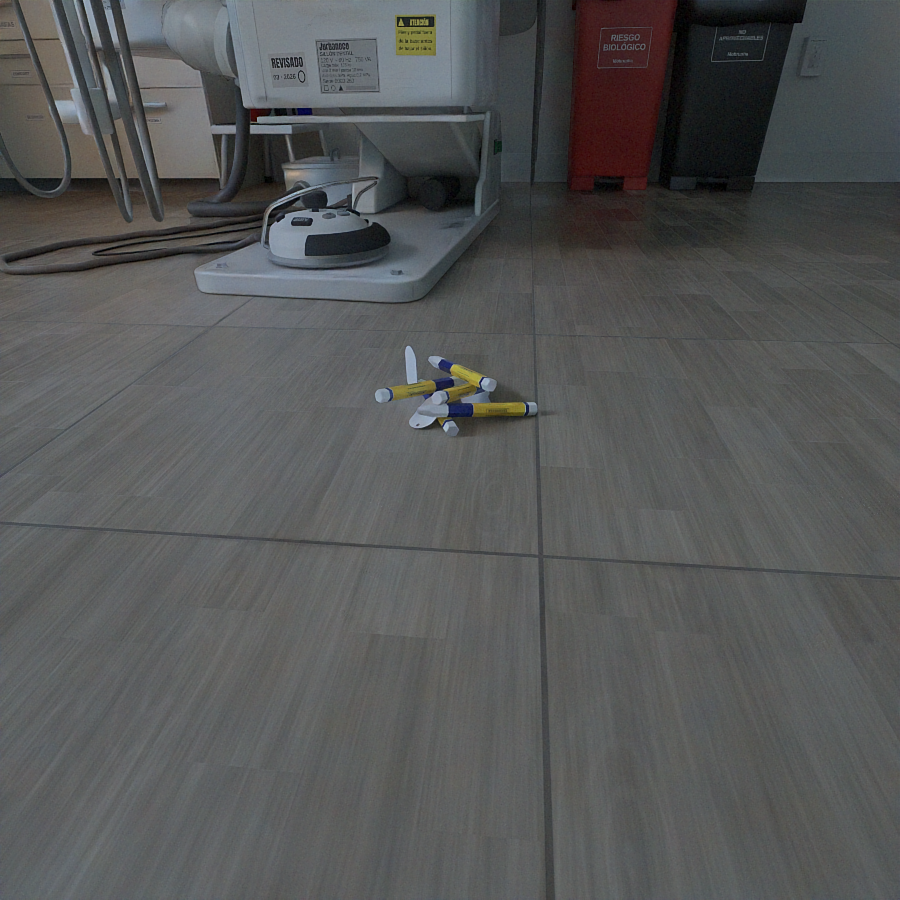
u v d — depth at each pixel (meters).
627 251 1.224
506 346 0.751
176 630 0.348
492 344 0.757
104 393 0.639
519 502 0.456
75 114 1.103
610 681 0.314
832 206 1.718
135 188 2.189
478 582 0.380
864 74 2.073
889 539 0.414
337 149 1.882
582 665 0.323
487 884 0.233
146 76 1.943
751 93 1.889
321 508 0.452
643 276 1.047
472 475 0.490
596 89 1.928
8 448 0.537
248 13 0.906
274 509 0.452
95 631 0.348
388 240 1.024
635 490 0.469
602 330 0.800
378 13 0.872
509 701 0.304
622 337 0.775
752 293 0.947
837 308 0.874
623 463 0.504
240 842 0.247
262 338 0.786
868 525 0.427
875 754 0.278
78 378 0.675
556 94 2.200
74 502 0.462
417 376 0.613
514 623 0.350
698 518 0.437
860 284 0.987
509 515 0.442
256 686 0.314
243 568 0.394
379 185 1.446
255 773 0.273
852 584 0.375
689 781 0.268
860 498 0.456
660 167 2.183
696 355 0.718
